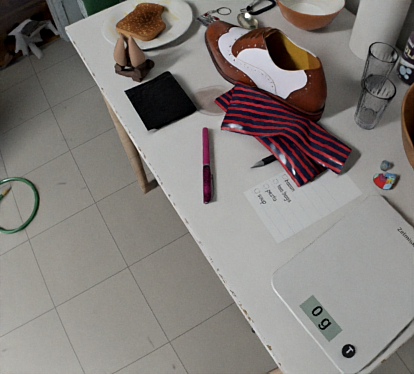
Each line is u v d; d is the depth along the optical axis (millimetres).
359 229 506
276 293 472
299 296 466
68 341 1170
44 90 1771
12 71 1873
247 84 654
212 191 571
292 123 582
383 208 519
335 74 682
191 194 570
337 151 566
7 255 1337
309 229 530
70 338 1175
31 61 1899
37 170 1527
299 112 612
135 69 665
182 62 718
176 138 625
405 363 1061
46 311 1224
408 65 621
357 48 691
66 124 1645
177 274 1274
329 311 453
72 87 1764
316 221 536
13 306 1235
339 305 455
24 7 2209
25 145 1601
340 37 738
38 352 1151
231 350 1136
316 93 567
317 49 720
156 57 731
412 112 567
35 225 1397
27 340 1172
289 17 713
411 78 635
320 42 731
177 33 739
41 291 1262
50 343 1167
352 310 451
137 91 663
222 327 1175
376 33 635
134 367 1122
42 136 1620
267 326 466
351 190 557
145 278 1272
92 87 1752
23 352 1151
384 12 591
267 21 773
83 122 1643
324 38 737
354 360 419
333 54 711
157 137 628
